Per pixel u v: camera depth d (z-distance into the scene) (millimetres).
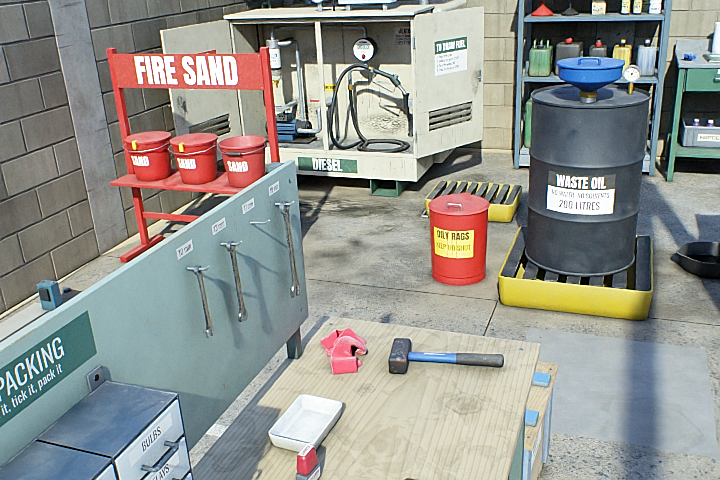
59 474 918
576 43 5622
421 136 5247
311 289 4071
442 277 4056
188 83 4165
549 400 2461
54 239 4294
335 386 1734
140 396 1074
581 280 3975
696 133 5497
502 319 3639
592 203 3508
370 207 5306
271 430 1533
